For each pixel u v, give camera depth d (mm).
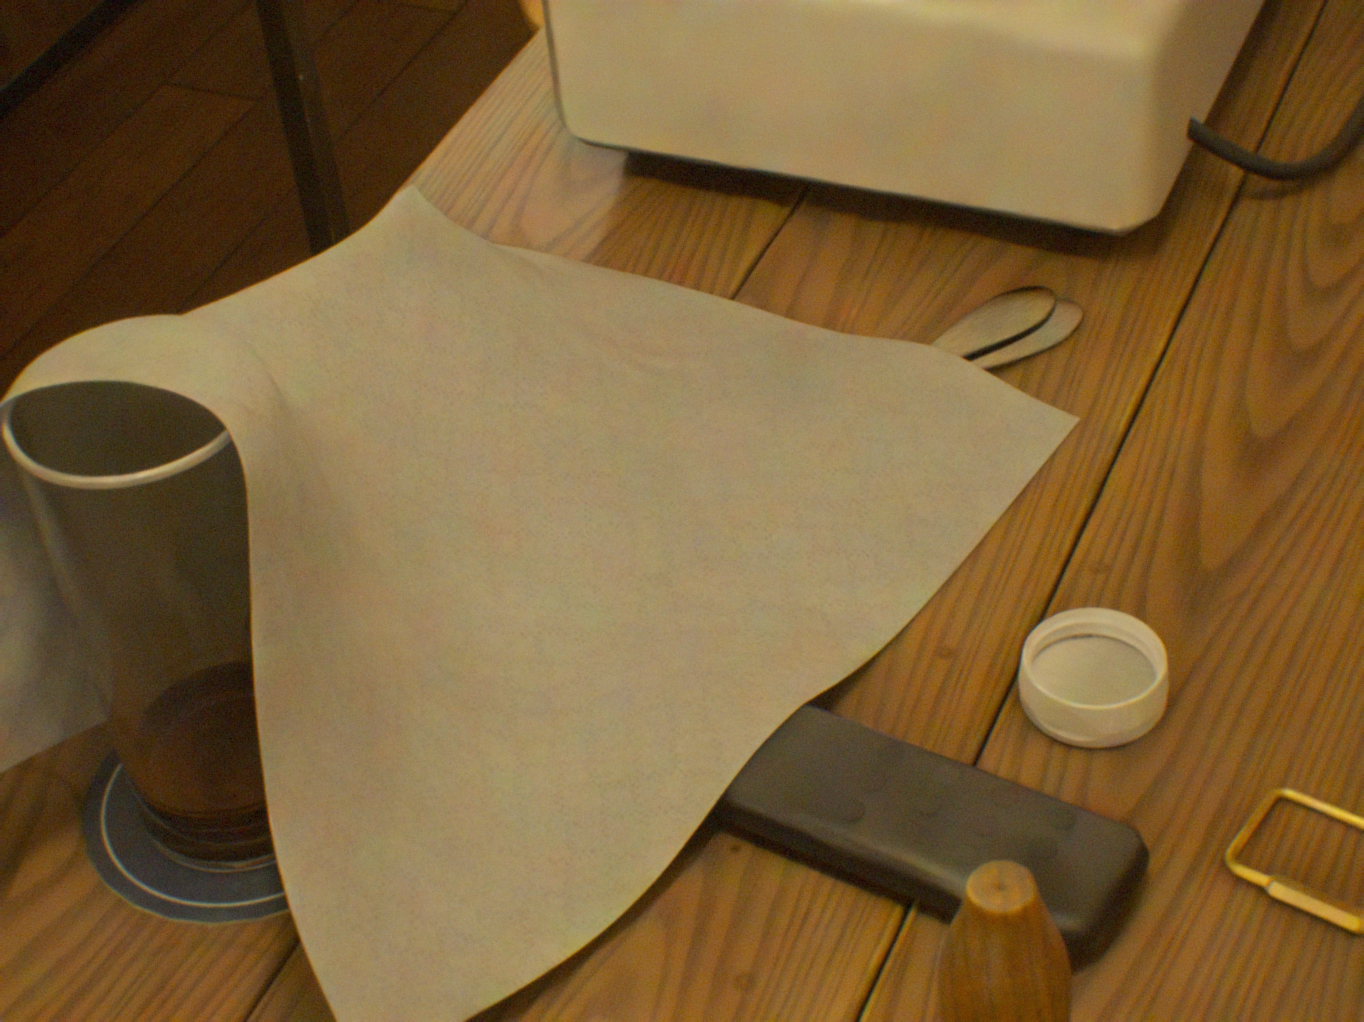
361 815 622
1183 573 739
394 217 774
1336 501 757
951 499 769
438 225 789
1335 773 674
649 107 889
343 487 710
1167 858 657
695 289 870
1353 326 821
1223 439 784
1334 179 886
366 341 752
